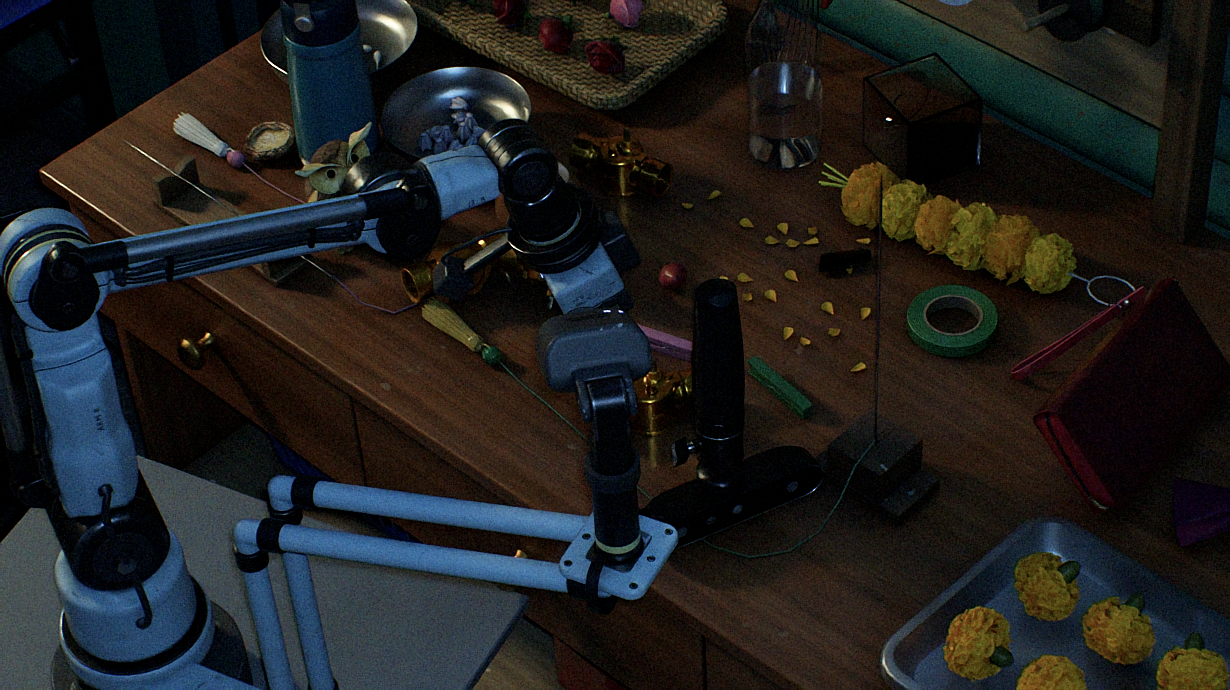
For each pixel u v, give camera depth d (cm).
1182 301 203.2
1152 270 217.4
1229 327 211.8
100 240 237.7
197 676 195.1
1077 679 179.5
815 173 229.0
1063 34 209.1
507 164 183.4
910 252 220.7
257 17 300.7
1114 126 242.5
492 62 243.4
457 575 165.6
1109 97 217.8
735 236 223.4
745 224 224.3
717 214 225.6
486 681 243.3
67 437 181.0
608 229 193.3
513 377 212.1
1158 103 213.9
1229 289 215.1
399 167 182.5
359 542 168.1
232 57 246.5
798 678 187.5
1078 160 249.8
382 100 240.1
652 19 246.6
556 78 236.1
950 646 183.4
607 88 239.1
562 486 202.9
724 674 197.1
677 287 217.7
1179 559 193.6
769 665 188.6
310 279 222.4
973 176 227.6
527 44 244.8
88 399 178.9
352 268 223.1
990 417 205.8
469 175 183.1
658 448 205.3
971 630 182.6
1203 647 181.3
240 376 231.4
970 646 183.0
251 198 230.8
